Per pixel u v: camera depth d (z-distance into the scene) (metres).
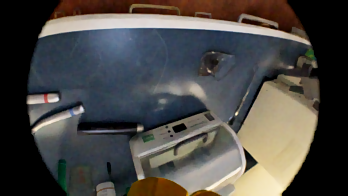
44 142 0.215
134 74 0.232
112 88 0.228
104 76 0.210
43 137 0.210
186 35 0.236
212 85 0.347
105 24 0.171
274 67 0.461
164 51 0.234
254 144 0.531
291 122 0.384
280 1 1.432
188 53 0.259
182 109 0.346
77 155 0.271
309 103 0.353
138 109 0.280
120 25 0.180
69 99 0.202
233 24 0.270
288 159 0.398
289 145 0.394
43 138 0.210
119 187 0.433
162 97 0.292
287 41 0.411
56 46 0.155
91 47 0.178
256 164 0.638
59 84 0.182
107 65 0.203
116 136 0.293
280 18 1.612
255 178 0.584
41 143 0.213
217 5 1.122
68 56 0.169
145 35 0.204
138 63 0.225
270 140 0.462
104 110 0.244
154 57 0.232
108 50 0.192
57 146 0.235
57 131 0.219
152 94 0.274
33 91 0.165
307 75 0.286
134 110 0.276
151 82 0.257
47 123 0.189
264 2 1.331
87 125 0.231
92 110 0.232
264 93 0.462
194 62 0.278
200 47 0.264
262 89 0.466
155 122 0.326
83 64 0.185
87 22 0.159
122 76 0.224
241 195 0.518
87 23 0.160
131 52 0.209
